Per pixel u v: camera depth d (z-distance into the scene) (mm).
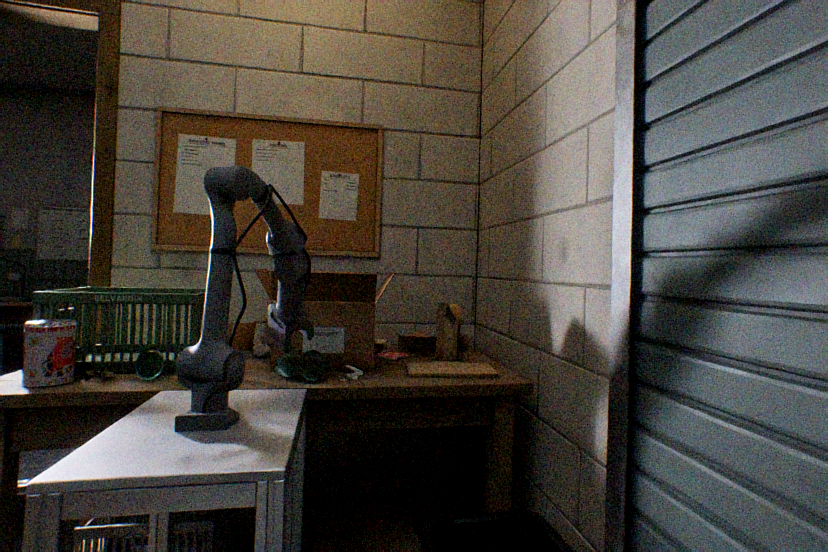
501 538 1247
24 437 1114
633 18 870
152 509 663
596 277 1111
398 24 1991
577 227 1206
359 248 1939
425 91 2012
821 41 547
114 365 1286
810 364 545
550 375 1326
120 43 1774
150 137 1793
